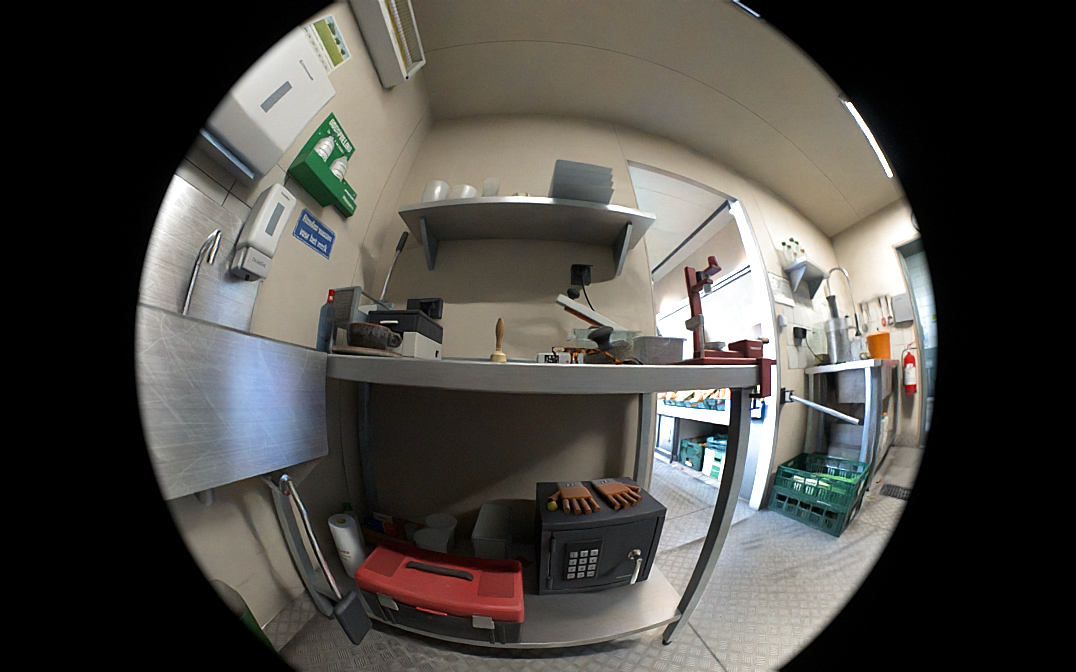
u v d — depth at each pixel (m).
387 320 0.667
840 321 0.715
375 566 0.346
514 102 1.058
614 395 0.949
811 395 0.937
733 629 0.228
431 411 0.912
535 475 0.898
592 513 0.581
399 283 0.971
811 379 0.952
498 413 0.923
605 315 0.988
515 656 0.320
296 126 0.200
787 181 1.028
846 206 0.755
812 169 0.726
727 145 1.031
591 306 0.924
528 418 0.926
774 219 1.184
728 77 0.479
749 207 1.164
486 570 0.442
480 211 0.805
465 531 0.848
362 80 0.372
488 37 0.528
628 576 0.513
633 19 0.343
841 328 0.710
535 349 0.959
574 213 0.814
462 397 0.925
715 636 0.237
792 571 0.309
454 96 0.948
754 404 0.376
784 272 1.109
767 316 1.086
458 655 0.293
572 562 0.508
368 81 0.403
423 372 0.336
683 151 1.190
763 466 0.975
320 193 0.450
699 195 1.732
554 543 0.516
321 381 0.303
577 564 0.511
